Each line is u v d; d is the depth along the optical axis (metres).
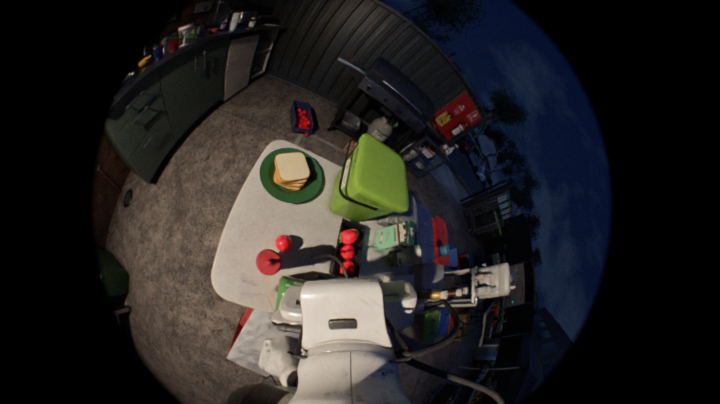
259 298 0.313
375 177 0.392
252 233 0.370
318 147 1.591
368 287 0.099
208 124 0.901
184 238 0.603
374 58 1.316
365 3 0.584
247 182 0.405
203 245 0.693
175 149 0.642
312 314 0.090
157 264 0.365
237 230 0.346
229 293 0.269
